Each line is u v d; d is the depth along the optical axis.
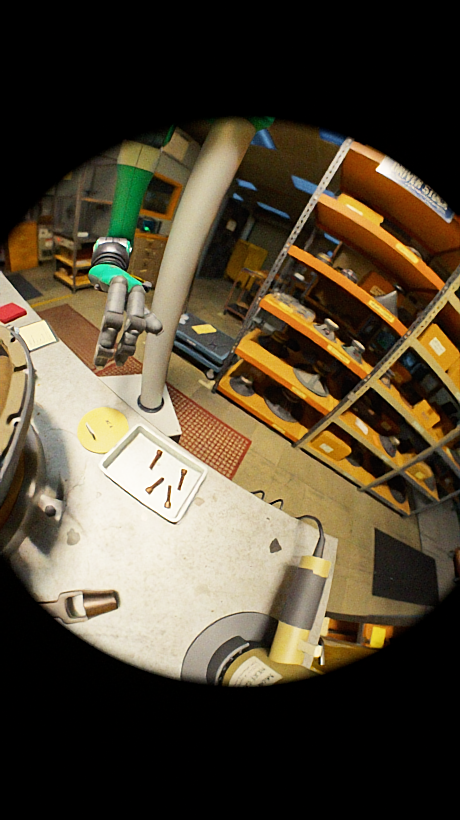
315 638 0.145
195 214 0.382
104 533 0.163
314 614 0.119
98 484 0.196
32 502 0.126
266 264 6.266
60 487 0.166
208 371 1.746
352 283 0.847
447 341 0.755
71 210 1.350
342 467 1.592
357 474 1.616
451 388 0.834
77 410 0.242
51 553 0.117
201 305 2.967
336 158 0.474
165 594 0.146
